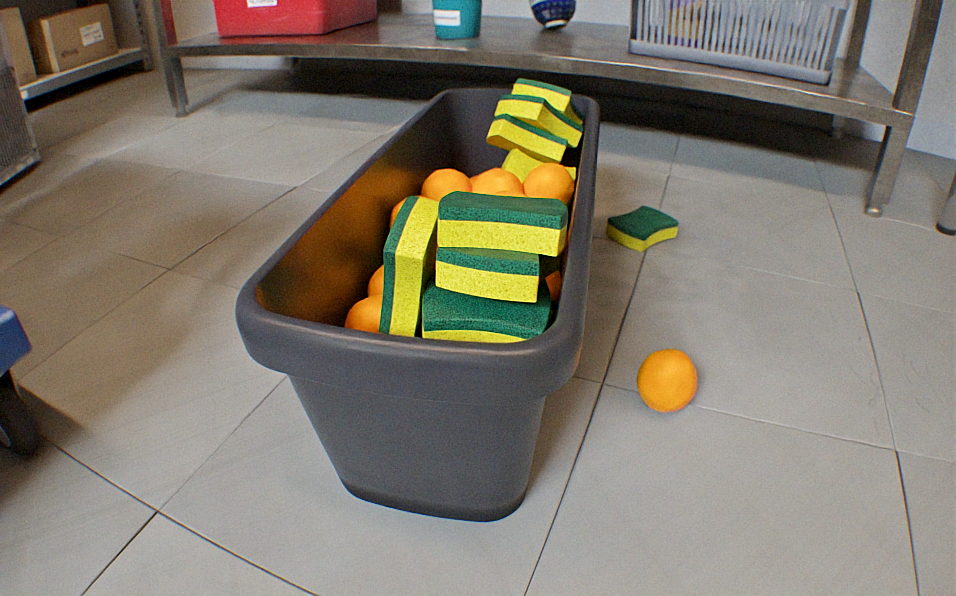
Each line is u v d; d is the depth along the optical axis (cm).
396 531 43.2
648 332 64.7
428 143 67.1
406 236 38.1
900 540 39.9
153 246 82.2
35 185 107.3
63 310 67.7
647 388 51.4
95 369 58.1
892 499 43.5
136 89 180.8
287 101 151.2
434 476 39.5
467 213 37.7
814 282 73.7
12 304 68.8
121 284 73.1
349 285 48.1
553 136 65.0
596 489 46.6
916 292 71.9
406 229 38.5
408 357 29.5
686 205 93.6
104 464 47.0
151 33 204.1
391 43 112.3
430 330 38.5
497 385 29.6
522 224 37.7
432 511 43.3
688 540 42.1
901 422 51.3
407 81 166.8
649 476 47.6
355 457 40.3
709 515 43.9
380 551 41.7
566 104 64.1
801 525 42.4
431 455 37.6
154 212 92.6
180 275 75.0
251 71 190.3
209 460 48.4
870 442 49.4
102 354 60.4
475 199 40.6
